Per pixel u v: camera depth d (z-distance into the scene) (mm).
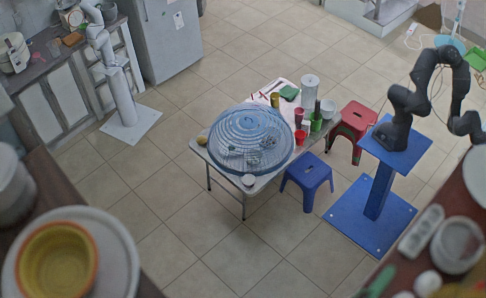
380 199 2677
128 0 3160
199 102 3724
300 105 2999
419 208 2952
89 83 3330
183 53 3779
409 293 1039
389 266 1080
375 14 4112
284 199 3066
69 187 1368
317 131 2832
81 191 3176
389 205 2971
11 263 1166
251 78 3891
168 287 2671
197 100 3741
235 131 2865
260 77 3895
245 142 2774
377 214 2849
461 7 3702
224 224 2958
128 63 3532
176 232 2930
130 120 3510
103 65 3077
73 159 3385
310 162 2942
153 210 3049
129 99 3375
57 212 1276
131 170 3287
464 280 1023
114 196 3137
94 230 1256
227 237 2893
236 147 2574
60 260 1177
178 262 2784
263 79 3876
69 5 3075
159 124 3582
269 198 3077
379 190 2629
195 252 2829
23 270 1082
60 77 3082
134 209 3059
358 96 3696
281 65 3993
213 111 3646
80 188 3195
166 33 3486
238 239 2880
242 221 2967
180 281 2697
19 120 1427
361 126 2993
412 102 2004
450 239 1043
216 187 3156
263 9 4643
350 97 3690
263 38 4280
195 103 3718
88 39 2784
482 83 3726
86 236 1146
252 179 2581
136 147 3433
